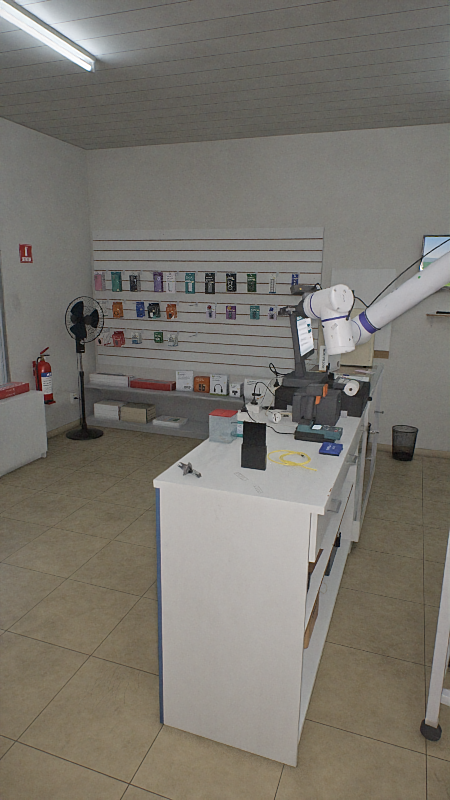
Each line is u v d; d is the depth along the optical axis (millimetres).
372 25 2570
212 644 1746
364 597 2667
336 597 2540
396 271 4538
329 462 1857
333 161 4518
